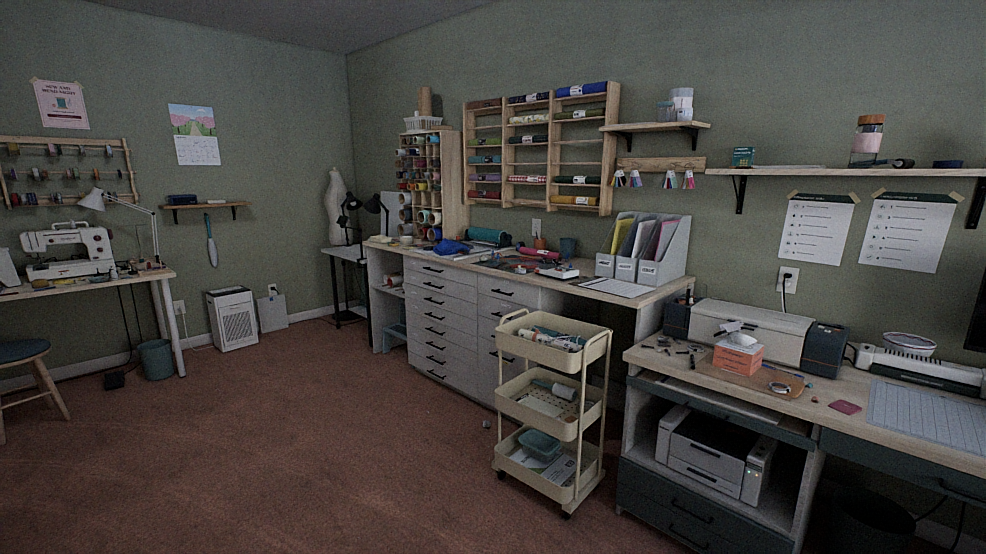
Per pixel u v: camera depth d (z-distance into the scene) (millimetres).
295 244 3986
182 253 3377
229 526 1770
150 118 3099
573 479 1893
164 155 3192
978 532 1622
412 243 3073
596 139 2406
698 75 1995
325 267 4233
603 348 1757
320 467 2117
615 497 1928
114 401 2714
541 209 2758
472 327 2518
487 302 2389
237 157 3529
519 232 2922
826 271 1795
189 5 2827
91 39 2823
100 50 2861
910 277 1623
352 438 2343
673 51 2051
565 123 2525
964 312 1543
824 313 1825
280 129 3723
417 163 3033
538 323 2064
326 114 3979
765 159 1872
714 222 2059
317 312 4242
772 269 1928
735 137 1936
